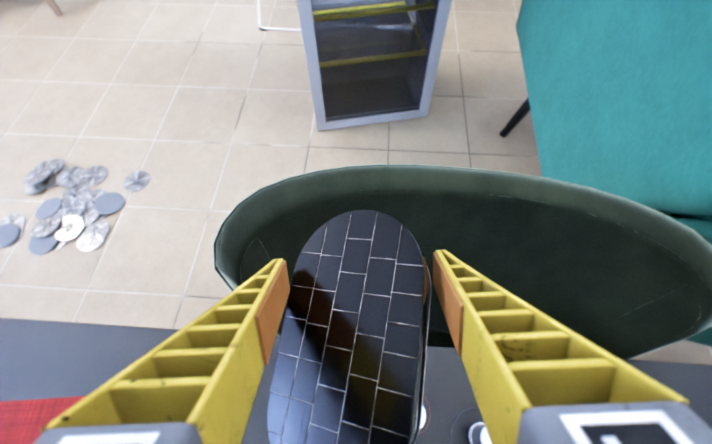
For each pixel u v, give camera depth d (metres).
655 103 0.470
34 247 1.252
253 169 1.416
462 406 0.364
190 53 1.770
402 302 0.122
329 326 0.131
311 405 0.124
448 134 1.493
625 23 0.546
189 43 1.809
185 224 1.298
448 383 0.374
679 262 0.319
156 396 0.077
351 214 0.144
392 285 0.126
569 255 0.385
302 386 0.128
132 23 1.898
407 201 0.365
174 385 0.076
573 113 0.722
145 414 0.079
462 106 1.571
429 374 0.379
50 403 0.368
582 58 0.689
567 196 0.341
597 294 0.403
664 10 0.458
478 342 0.089
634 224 0.327
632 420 0.061
